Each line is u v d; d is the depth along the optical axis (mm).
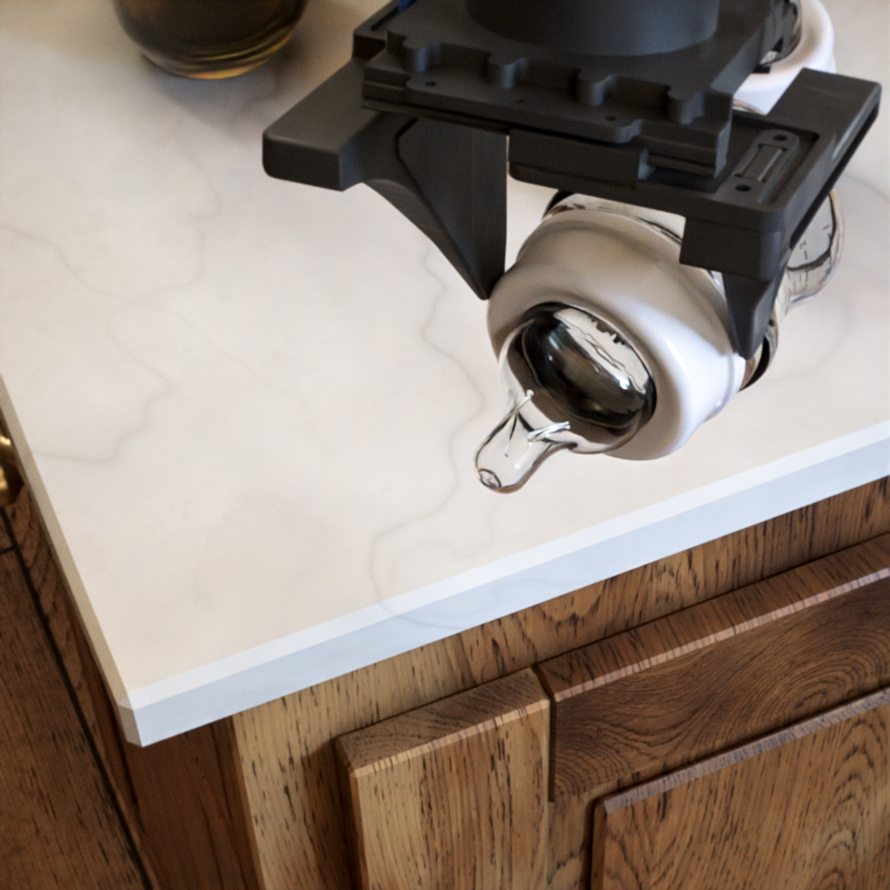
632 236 601
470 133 586
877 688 948
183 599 757
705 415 618
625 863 958
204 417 801
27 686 1831
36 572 1895
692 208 490
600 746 869
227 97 893
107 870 1736
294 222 854
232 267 841
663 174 501
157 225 854
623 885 973
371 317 826
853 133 542
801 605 852
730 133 522
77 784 1779
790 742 936
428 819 856
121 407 804
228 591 759
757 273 493
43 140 881
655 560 820
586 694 835
